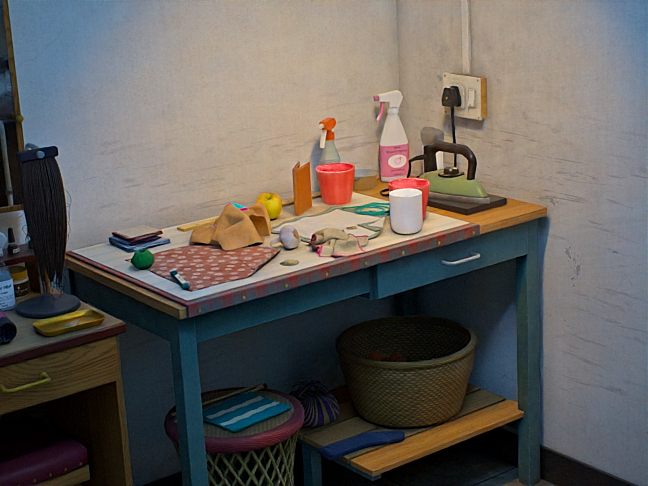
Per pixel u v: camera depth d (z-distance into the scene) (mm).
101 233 3486
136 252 3190
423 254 3373
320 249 3233
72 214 3425
